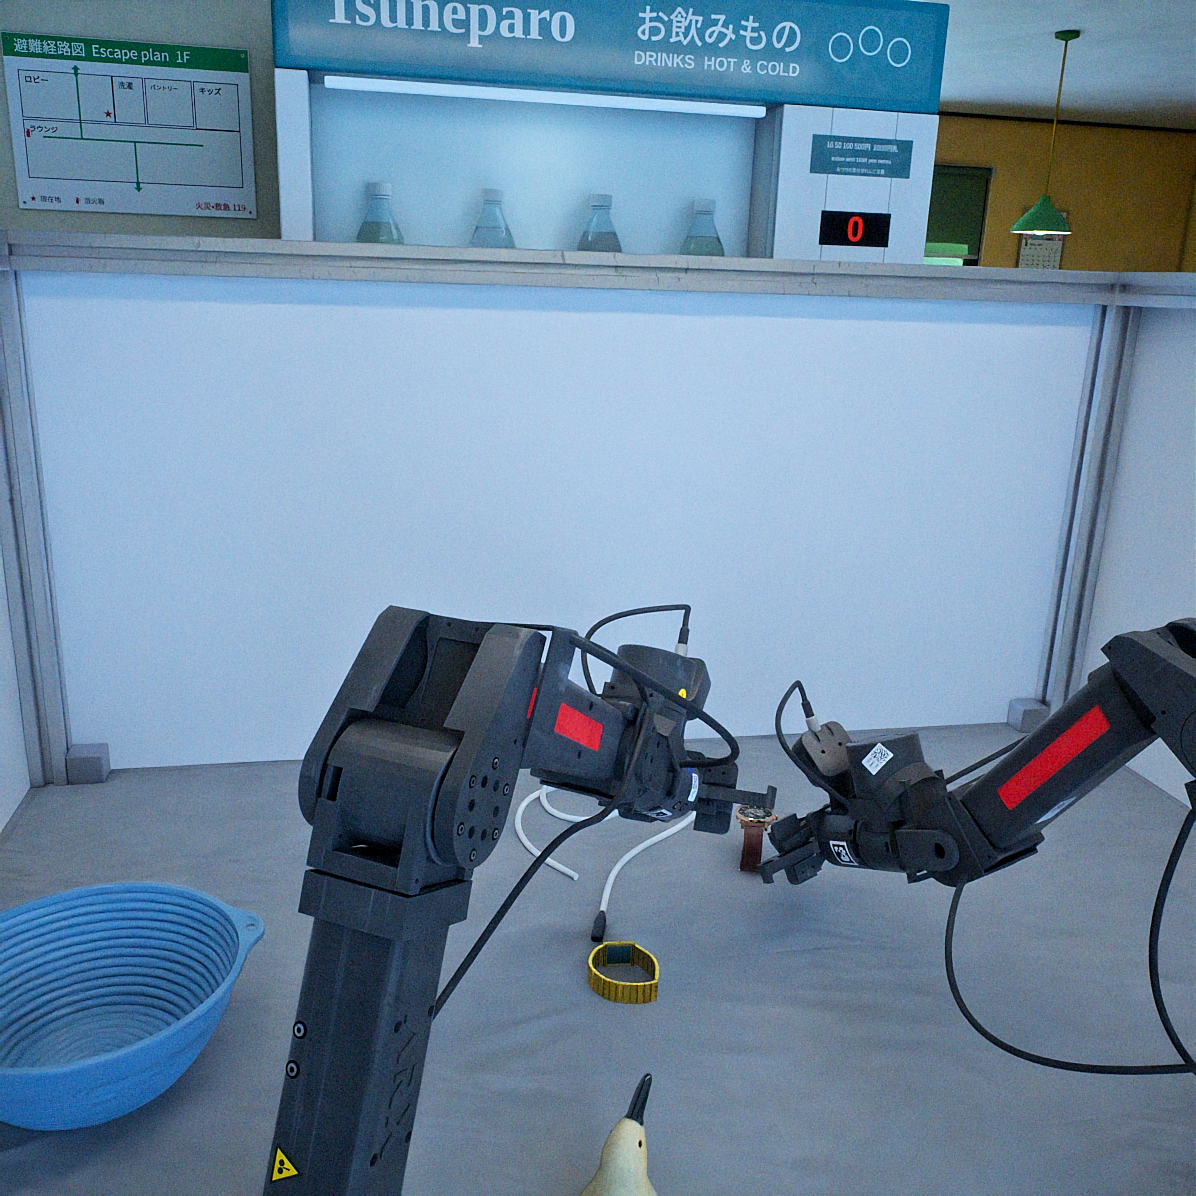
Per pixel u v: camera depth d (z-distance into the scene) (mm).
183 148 1950
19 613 1213
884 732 1511
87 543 1245
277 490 1271
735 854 1177
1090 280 1355
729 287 1269
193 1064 842
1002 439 1436
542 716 550
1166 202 7300
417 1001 513
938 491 1439
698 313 1310
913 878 910
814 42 1462
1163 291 1299
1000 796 812
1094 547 1463
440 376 1271
